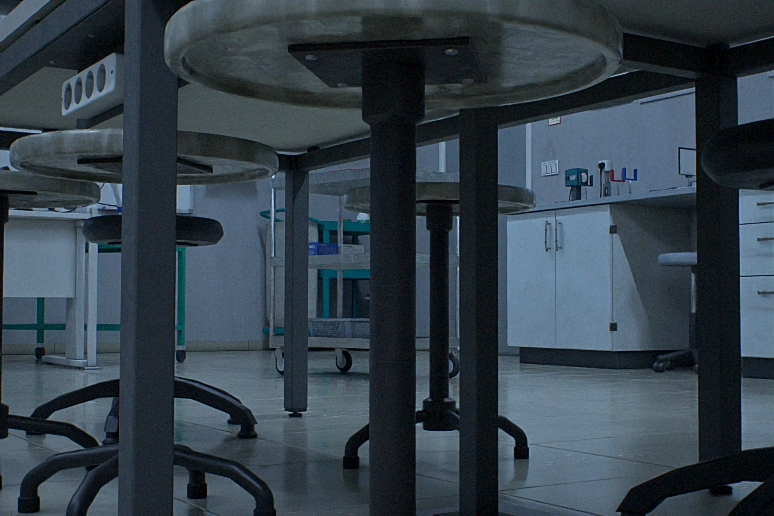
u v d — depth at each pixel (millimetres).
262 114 2476
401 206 886
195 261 7680
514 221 6103
